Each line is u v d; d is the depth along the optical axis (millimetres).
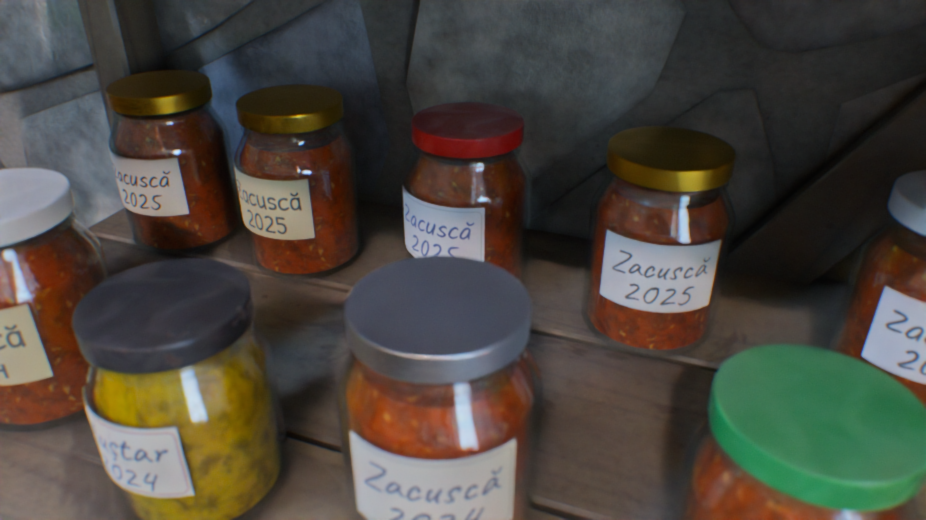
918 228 323
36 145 718
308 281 486
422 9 504
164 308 278
